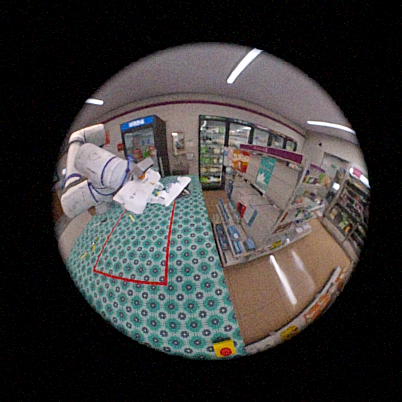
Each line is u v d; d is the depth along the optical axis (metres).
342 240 0.820
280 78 0.417
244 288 0.813
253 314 0.525
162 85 0.820
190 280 0.334
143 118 0.973
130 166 0.206
